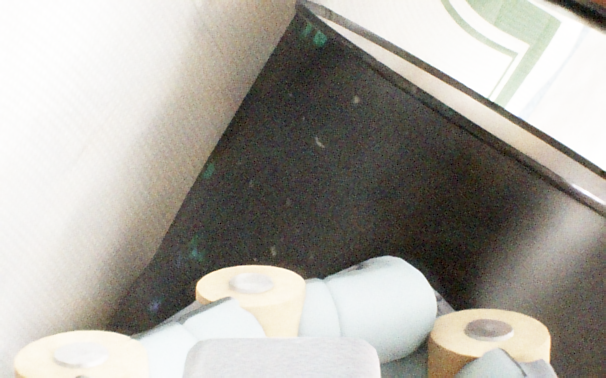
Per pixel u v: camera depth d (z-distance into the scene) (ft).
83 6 0.839
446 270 0.808
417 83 1.096
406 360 0.705
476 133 0.800
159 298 0.903
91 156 0.923
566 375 0.818
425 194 0.811
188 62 0.952
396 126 0.821
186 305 0.880
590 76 1.627
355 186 0.828
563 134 1.618
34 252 0.930
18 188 0.881
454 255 0.807
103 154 0.932
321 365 0.384
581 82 1.628
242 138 0.903
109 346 0.607
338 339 0.398
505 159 0.799
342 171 0.833
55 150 0.891
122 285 1.034
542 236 0.800
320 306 0.665
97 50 0.871
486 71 1.330
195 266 0.886
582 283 0.806
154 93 0.941
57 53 0.843
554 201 0.798
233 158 0.901
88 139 0.911
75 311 1.004
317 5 0.997
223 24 0.961
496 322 0.697
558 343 0.812
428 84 1.099
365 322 0.671
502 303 0.806
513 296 0.805
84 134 0.905
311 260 0.833
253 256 0.855
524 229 0.801
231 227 0.874
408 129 0.818
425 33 1.197
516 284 0.804
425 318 0.684
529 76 1.402
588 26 1.043
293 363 0.385
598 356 0.819
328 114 0.848
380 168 0.822
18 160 0.867
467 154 0.805
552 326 0.809
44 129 0.871
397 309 0.677
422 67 1.093
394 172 0.818
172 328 0.624
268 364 0.385
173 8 0.908
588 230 0.800
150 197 1.002
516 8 1.309
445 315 0.708
